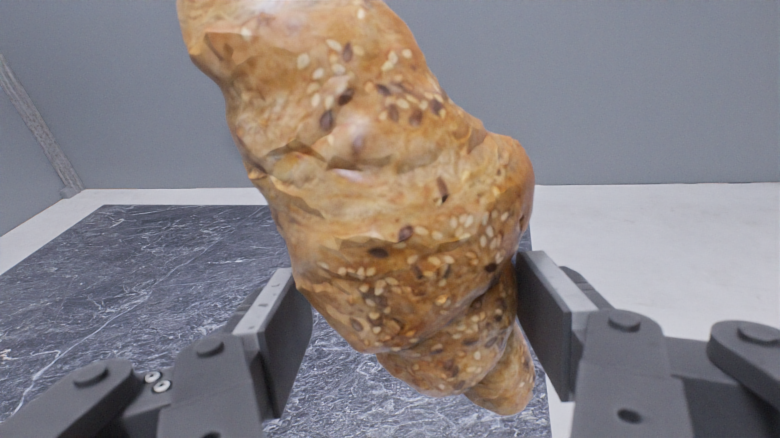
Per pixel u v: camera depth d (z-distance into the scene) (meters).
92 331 0.512
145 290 0.566
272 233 0.645
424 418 0.365
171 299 0.543
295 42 0.076
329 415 0.379
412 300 0.089
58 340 0.506
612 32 0.531
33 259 0.669
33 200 0.801
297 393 0.402
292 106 0.080
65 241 0.704
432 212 0.081
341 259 0.086
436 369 0.108
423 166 0.081
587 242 0.536
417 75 0.084
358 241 0.081
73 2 0.655
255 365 0.085
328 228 0.084
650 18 0.515
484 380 0.123
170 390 0.077
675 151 0.597
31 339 0.514
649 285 0.463
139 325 0.510
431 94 0.084
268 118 0.082
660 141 0.594
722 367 0.069
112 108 0.752
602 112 0.587
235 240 0.642
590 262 0.505
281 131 0.081
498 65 0.580
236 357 0.076
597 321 0.078
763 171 0.589
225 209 0.729
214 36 0.077
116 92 0.731
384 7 0.085
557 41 0.549
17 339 0.517
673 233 0.530
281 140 0.082
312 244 0.086
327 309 0.097
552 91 0.585
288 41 0.076
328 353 0.437
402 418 0.368
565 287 0.094
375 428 0.363
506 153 0.092
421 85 0.084
